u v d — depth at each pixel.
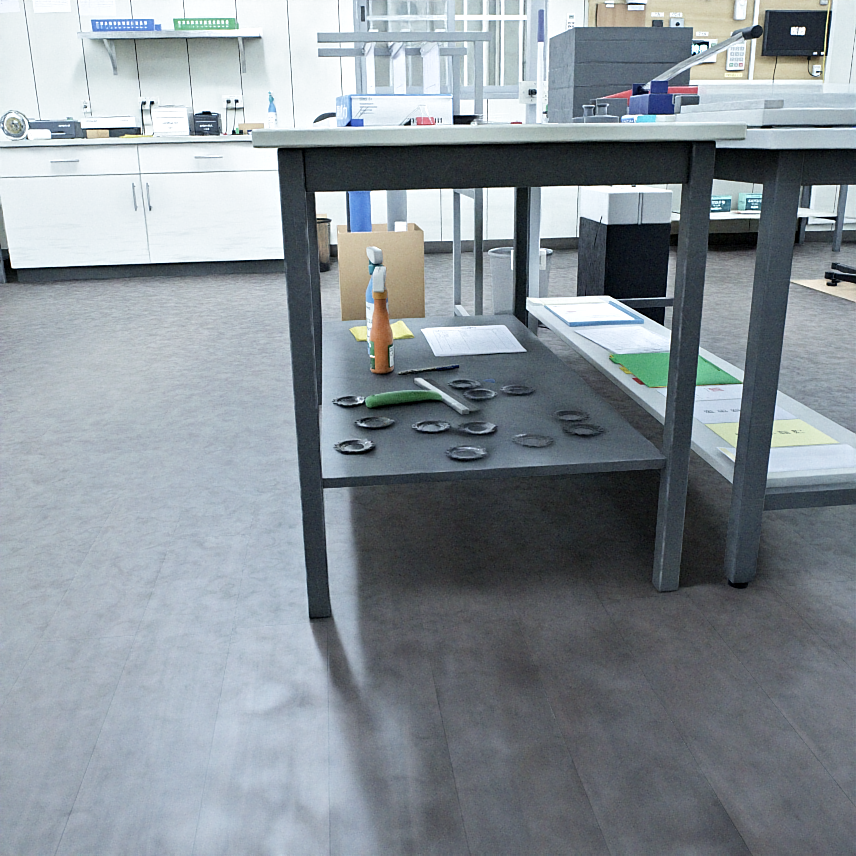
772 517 1.705
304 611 1.398
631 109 1.814
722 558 1.546
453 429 1.517
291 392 2.602
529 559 1.556
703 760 1.048
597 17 5.218
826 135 1.183
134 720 1.139
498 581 1.481
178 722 1.134
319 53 2.810
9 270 5.233
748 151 1.318
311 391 1.256
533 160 1.198
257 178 4.721
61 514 1.776
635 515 1.726
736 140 1.186
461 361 1.971
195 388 2.662
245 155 4.676
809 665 1.230
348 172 1.175
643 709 1.144
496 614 1.379
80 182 4.621
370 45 2.477
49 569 1.548
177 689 1.203
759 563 1.525
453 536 1.651
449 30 5.205
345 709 1.156
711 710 1.139
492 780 1.023
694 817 0.960
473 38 2.432
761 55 5.384
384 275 1.833
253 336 3.347
